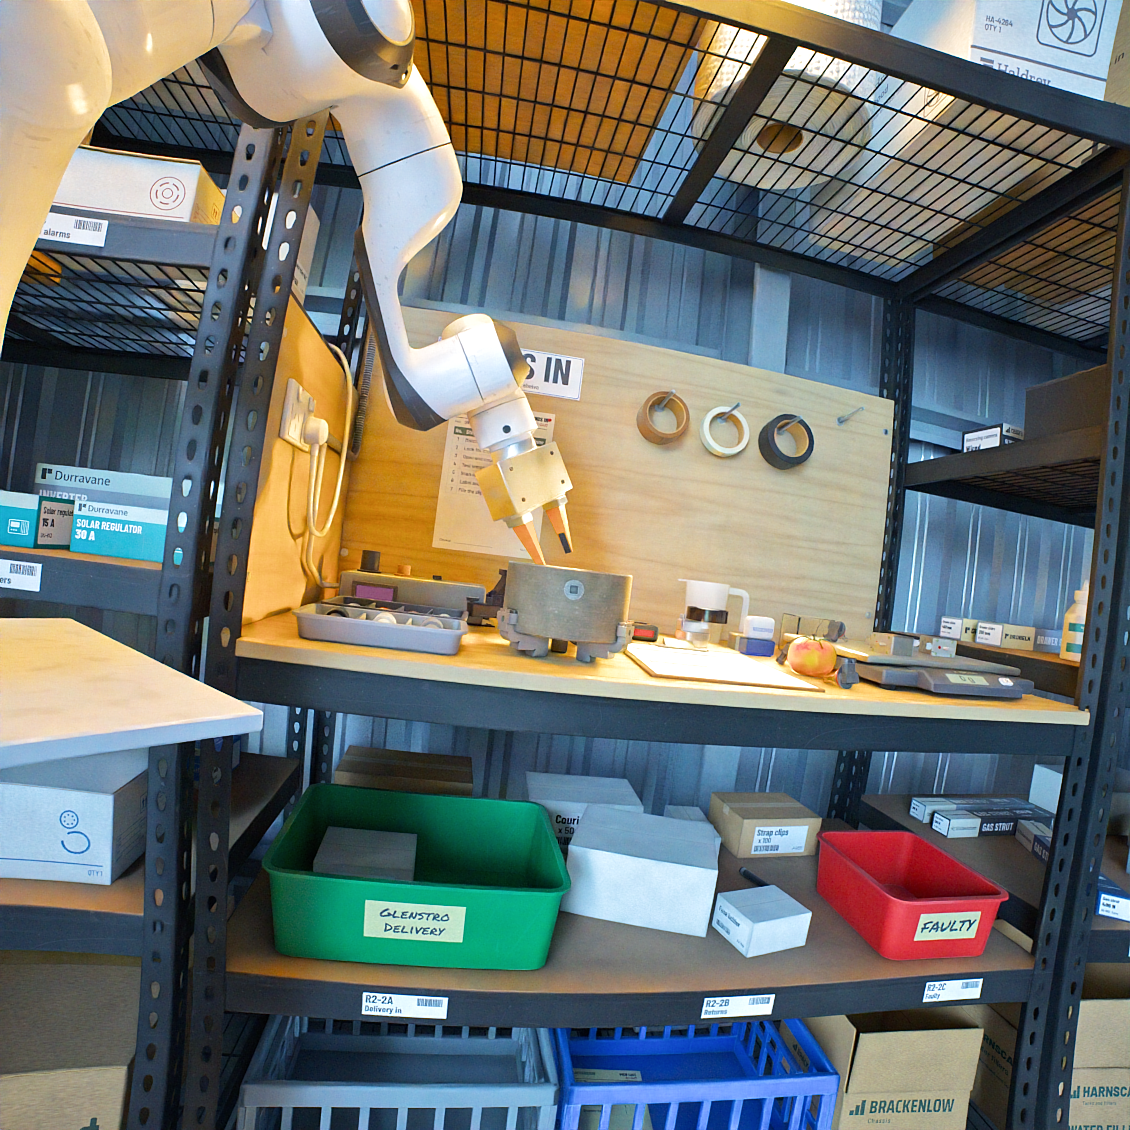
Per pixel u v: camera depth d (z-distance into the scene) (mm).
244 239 622
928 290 1306
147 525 707
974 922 815
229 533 629
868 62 732
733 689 704
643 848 905
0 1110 647
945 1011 907
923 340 1739
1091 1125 867
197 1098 632
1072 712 774
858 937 869
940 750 765
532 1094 710
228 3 399
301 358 781
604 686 671
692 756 1578
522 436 862
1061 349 1472
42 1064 664
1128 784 1292
